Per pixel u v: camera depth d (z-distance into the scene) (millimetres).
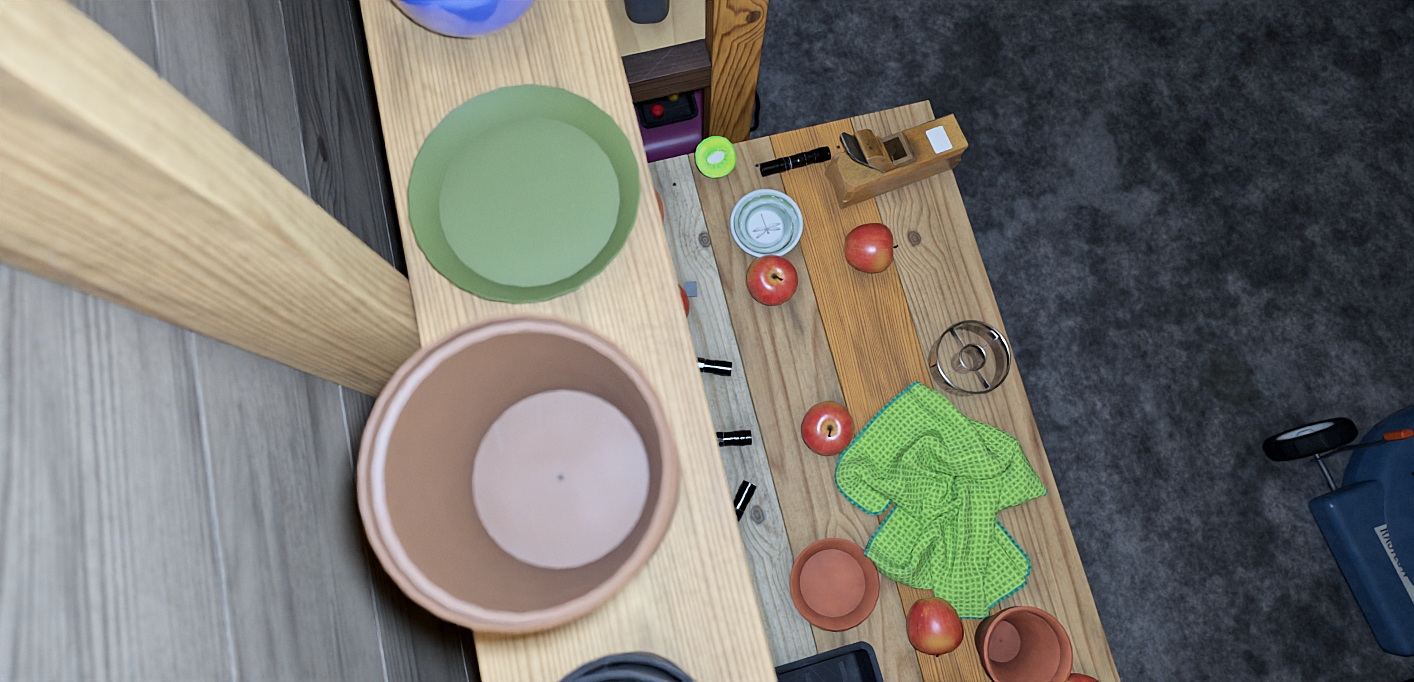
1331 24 2140
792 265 1052
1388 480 1747
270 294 412
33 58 228
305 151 664
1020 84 2103
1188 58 2120
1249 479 1897
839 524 1036
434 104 567
